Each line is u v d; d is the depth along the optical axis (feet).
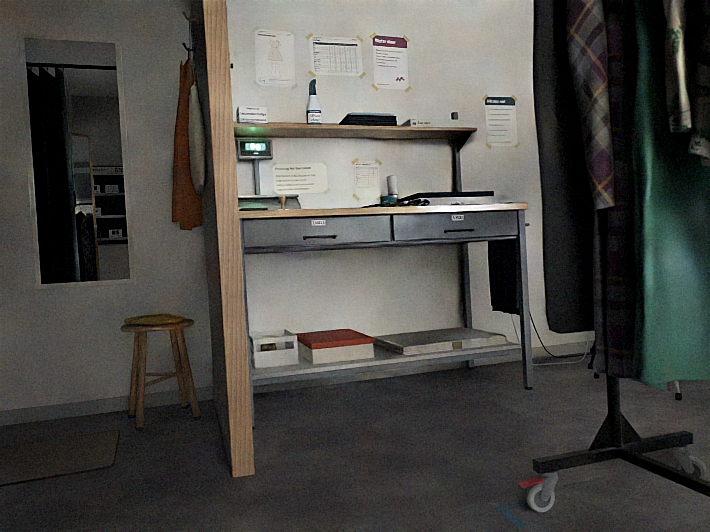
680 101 3.185
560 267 4.308
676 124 3.269
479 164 10.849
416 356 8.299
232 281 5.801
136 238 8.989
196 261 9.267
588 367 9.932
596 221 4.021
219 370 7.339
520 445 6.287
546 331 11.310
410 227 8.159
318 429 7.319
